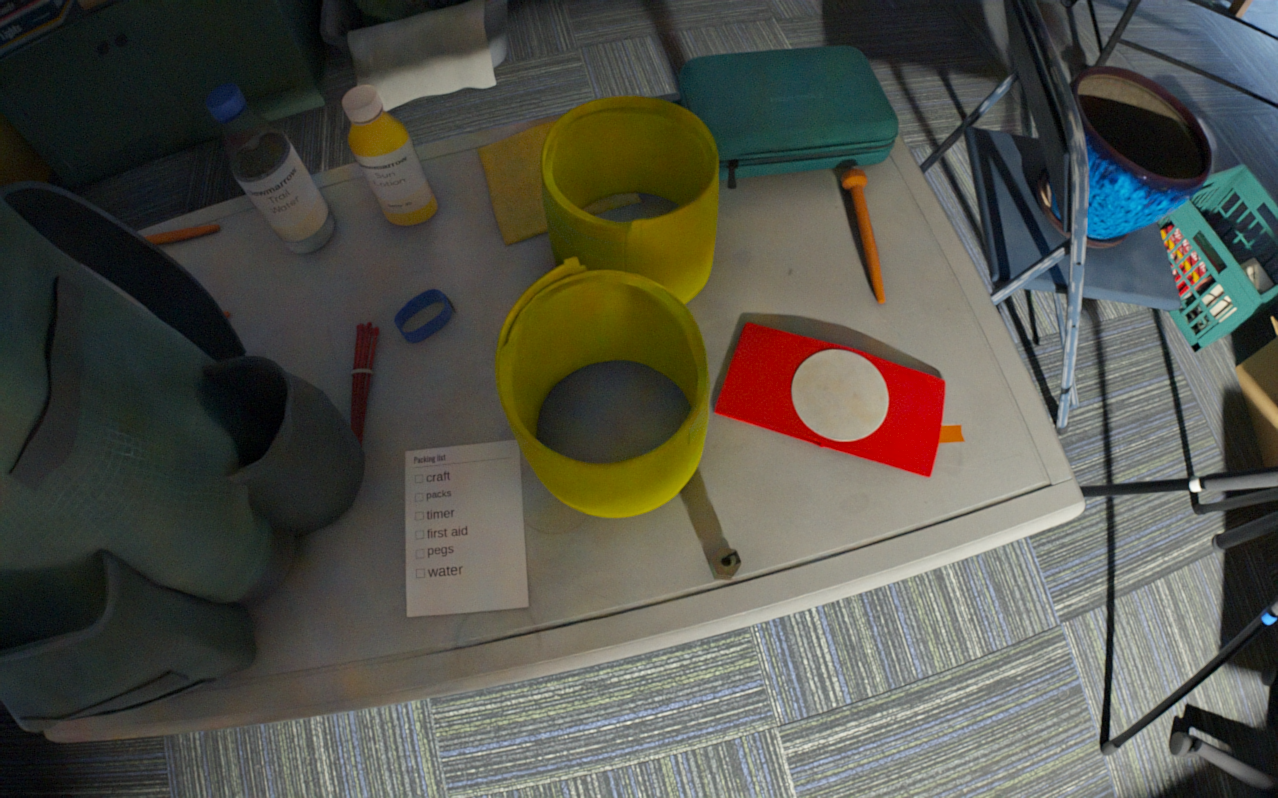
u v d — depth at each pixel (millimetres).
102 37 1326
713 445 602
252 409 513
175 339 424
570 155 620
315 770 1114
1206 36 2051
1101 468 1347
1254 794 1024
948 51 1909
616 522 575
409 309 650
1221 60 1990
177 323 525
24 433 288
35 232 319
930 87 1833
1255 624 775
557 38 1924
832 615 1240
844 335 647
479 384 629
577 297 527
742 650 1216
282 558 509
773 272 677
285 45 1565
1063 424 1330
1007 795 1081
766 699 1178
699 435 521
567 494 539
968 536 563
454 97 1824
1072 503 573
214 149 1784
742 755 1136
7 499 291
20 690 339
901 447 592
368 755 1130
